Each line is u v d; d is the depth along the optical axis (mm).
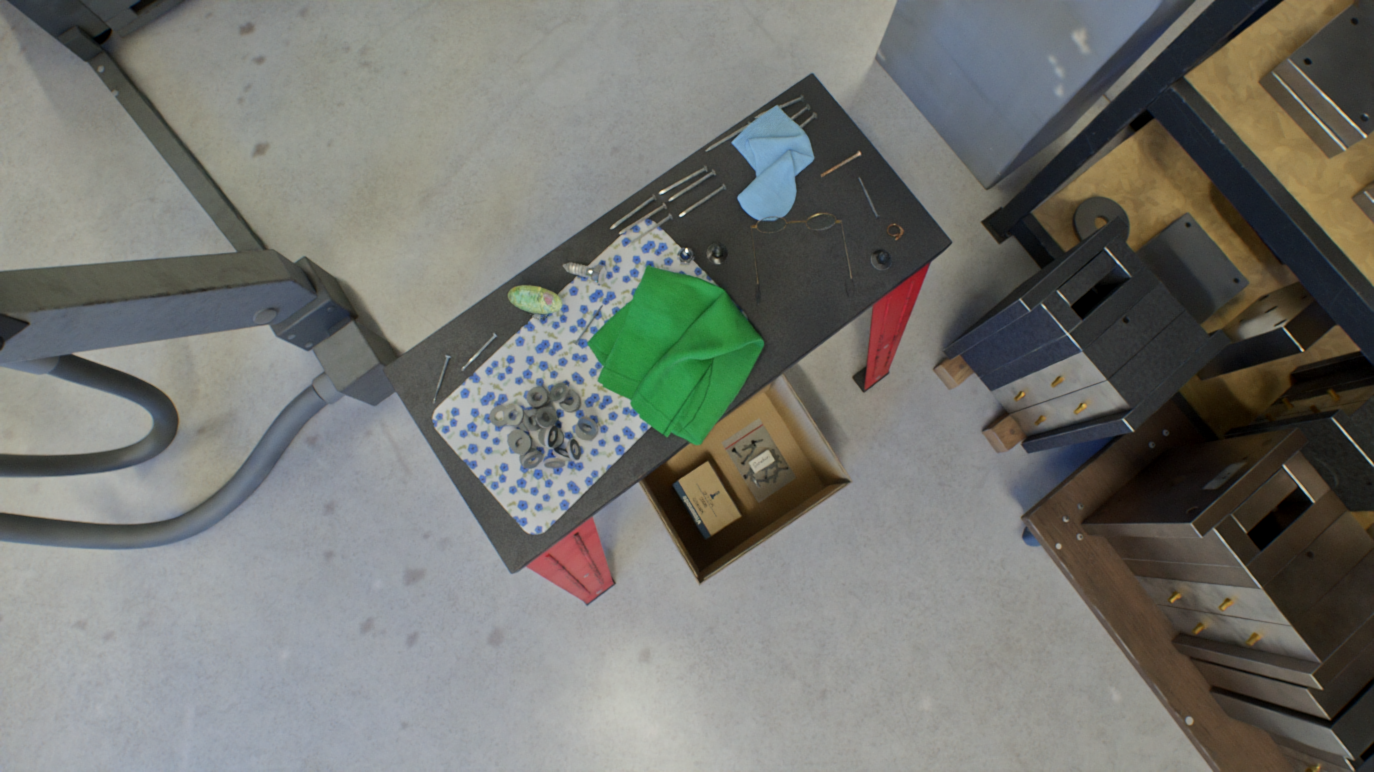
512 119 1623
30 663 1386
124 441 1474
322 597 1416
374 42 1661
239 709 1373
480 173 1596
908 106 1636
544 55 1656
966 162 1592
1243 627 1087
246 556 1430
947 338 1529
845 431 1488
